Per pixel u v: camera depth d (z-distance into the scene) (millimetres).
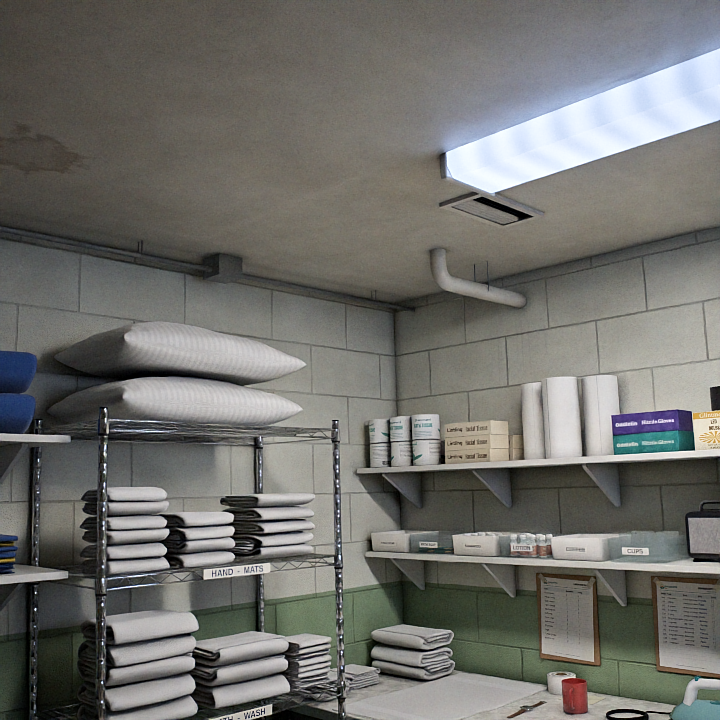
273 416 2542
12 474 2398
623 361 2880
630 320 2875
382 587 3425
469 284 2945
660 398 2769
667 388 2754
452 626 3301
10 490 2388
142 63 1559
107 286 2703
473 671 3207
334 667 3182
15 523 2385
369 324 3577
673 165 2141
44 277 2549
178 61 1557
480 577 3227
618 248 2907
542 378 3111
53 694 2393
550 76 1654
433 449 3174
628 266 2899
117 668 2138
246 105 1749
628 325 2878
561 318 3076
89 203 2311
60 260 2595
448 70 1622
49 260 2568
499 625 3142
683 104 1649
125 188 2206
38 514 2407
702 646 2577
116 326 2708
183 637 2307
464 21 1448
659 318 2798
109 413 2256
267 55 1546
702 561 2511
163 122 1816
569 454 2759
